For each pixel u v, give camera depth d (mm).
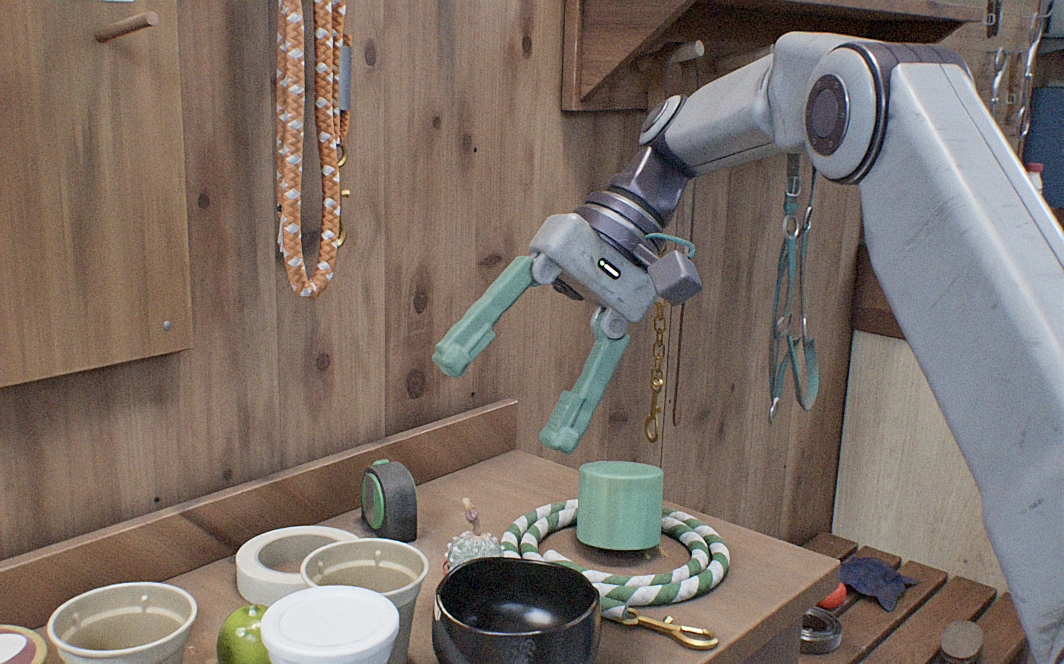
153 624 766
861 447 2053
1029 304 417
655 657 850
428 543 1034
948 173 458
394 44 1065
